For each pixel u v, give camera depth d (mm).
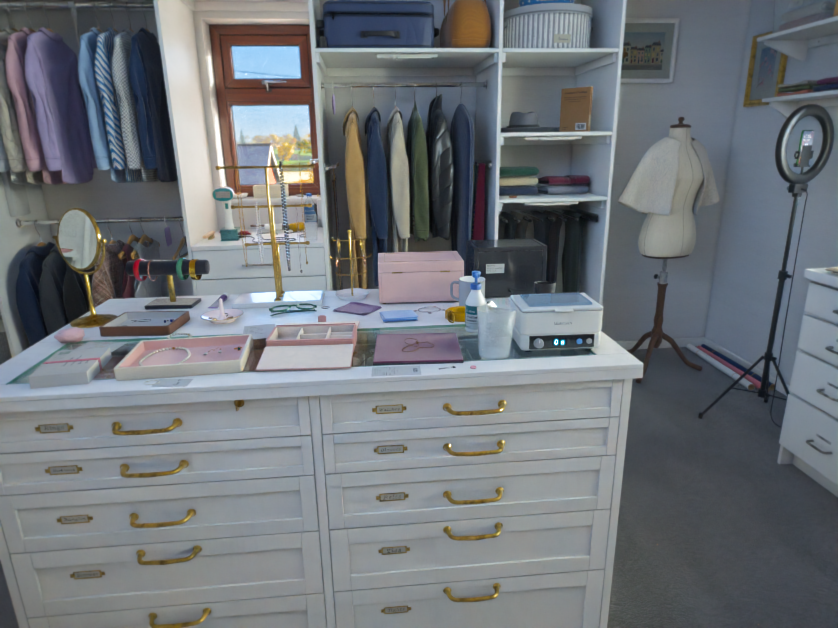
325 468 1302
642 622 1721
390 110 3382
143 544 1315
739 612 1752
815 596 1808
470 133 2897
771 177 3293
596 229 3228
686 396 3237
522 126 3046
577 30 2859
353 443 1297
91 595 1346
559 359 1320
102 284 2979
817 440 2296
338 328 1483
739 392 3278
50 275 2960
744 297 3576
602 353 1354
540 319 1334
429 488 1352
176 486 1279
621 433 1353
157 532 1308
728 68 3504
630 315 3922
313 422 1266
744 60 3482
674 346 3553
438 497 1361
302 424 1265
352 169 2926
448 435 1309
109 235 3431
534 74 3385
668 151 3125
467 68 3339
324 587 1398
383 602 1428
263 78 3426
